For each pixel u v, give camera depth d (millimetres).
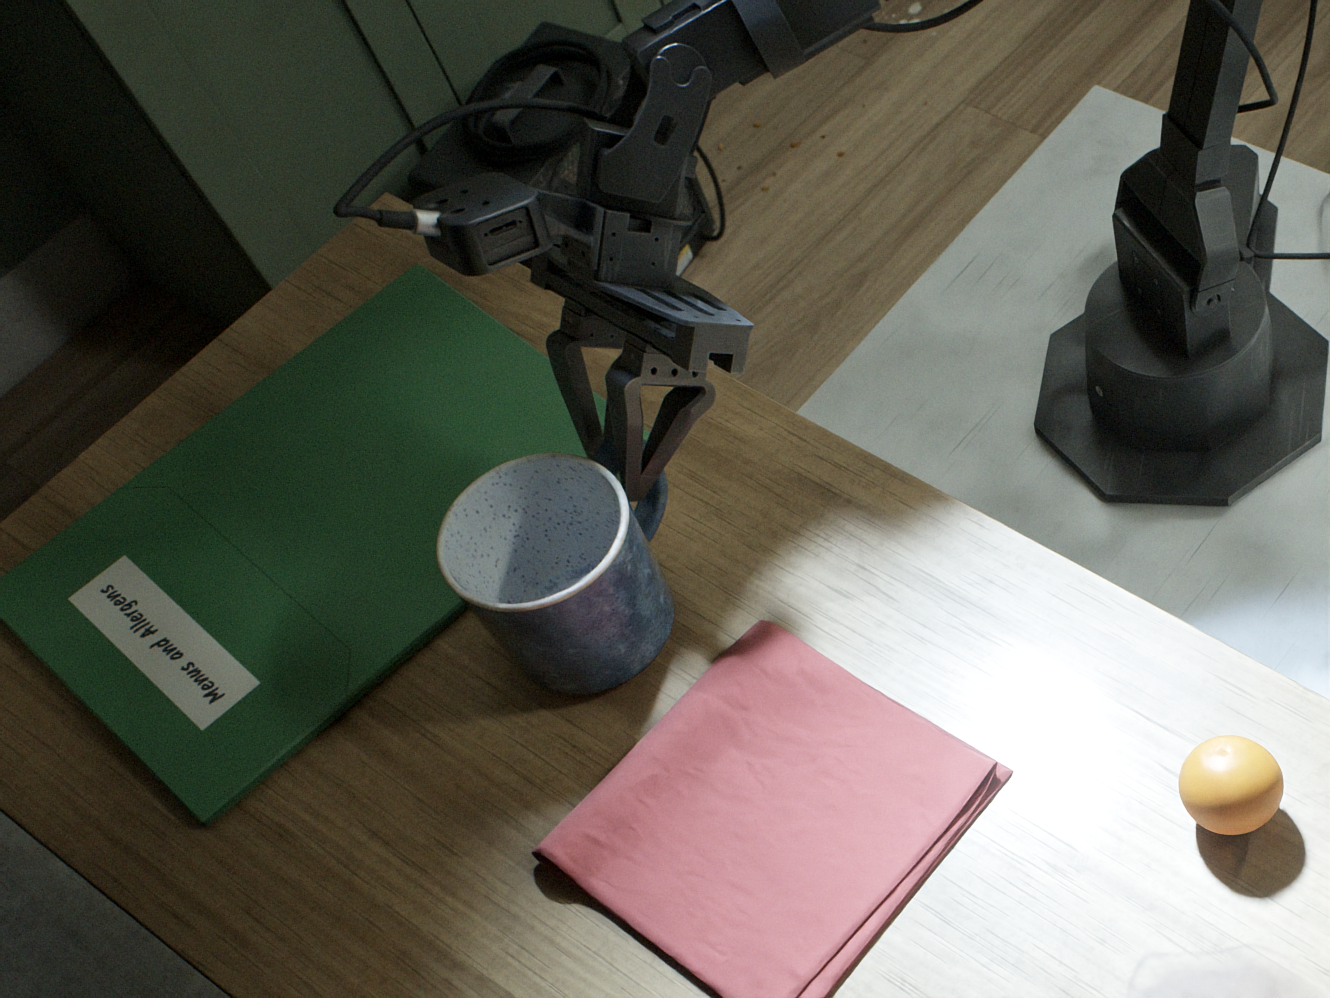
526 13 2246
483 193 794
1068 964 838
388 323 1072
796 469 998
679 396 889
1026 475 1206
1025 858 867
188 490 1022
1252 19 976
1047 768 890
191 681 956
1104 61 2502
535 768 919
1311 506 1172
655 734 906
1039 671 918
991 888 861
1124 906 850
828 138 2479
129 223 2289
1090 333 1152
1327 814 863
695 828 888
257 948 883
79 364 2404
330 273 1109
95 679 963
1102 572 1162
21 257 2334
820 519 979
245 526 1005
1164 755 887
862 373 1264
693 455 1010
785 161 2465
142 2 1840
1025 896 857
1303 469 1187
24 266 2337
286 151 2067
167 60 1891
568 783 912
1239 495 1177
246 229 2065
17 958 892
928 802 881
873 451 1229
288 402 1048
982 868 867
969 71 2518
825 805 887
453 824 907
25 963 890
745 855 878
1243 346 1135
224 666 959
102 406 2362
